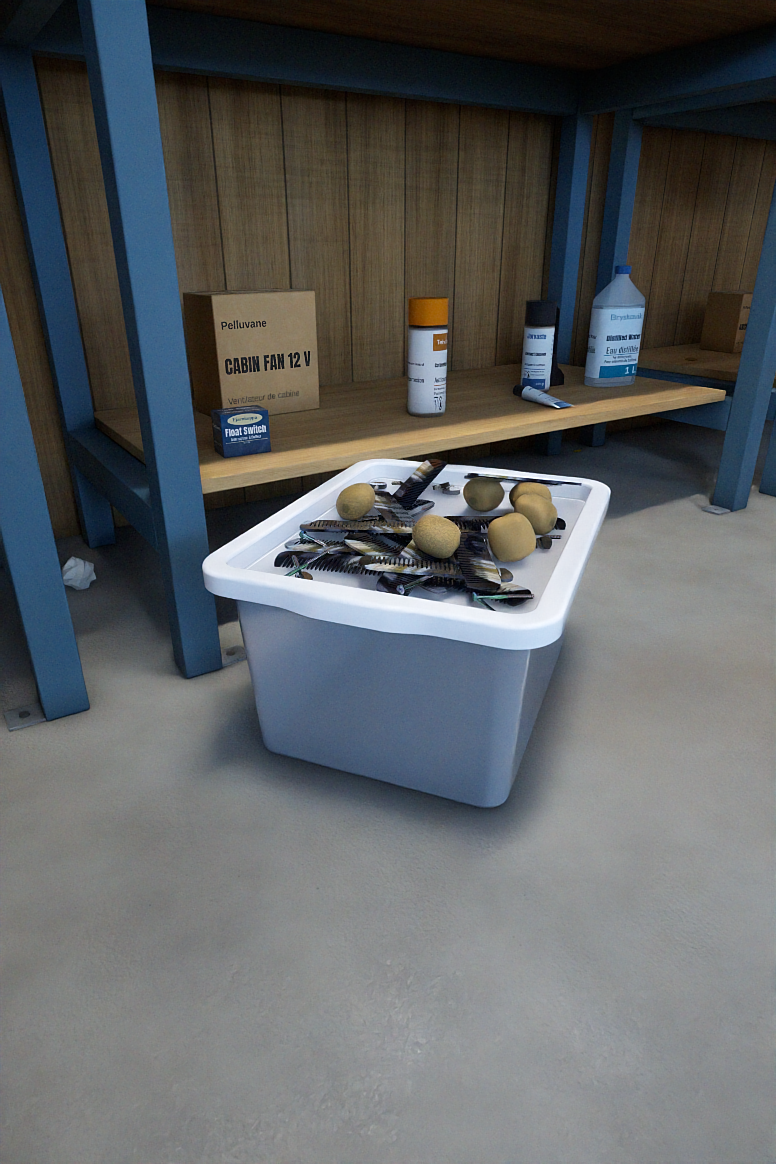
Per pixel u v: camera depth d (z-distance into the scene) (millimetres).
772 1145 449
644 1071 490
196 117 1275
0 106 1082
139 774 770
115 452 1125
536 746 809
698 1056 499
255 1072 491
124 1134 457
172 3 1108
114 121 681
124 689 919
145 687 923
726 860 657
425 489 990
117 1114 468
